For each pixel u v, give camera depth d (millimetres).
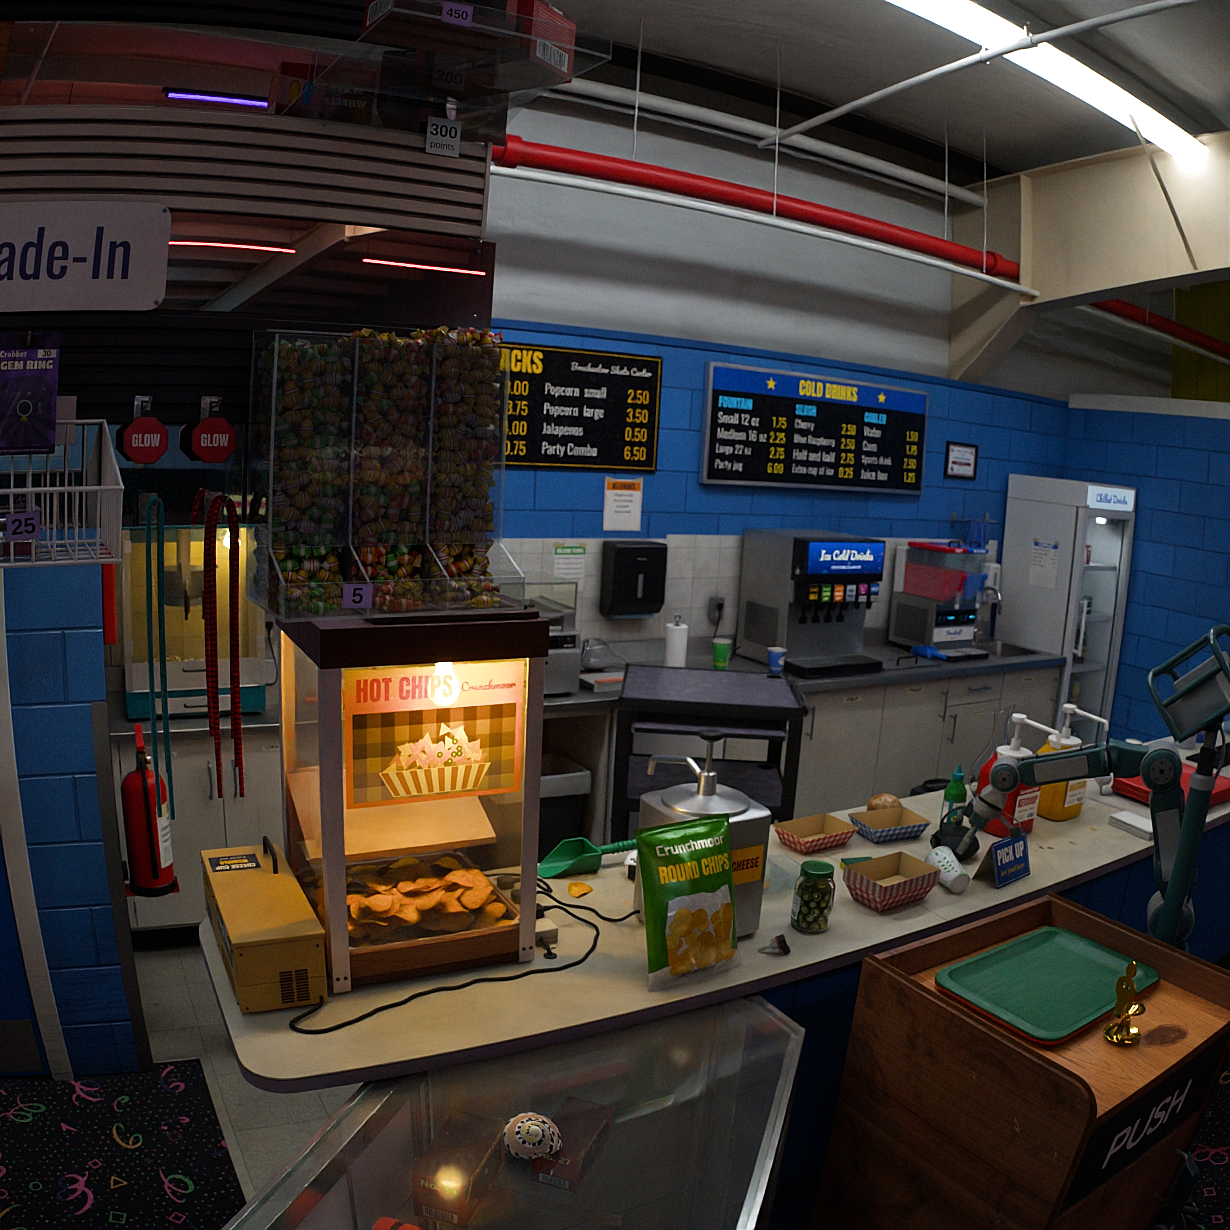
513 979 1774
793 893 2204
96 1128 2413
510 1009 1671
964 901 2168
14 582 2377
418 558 1403
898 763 5221
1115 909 2532
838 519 5525
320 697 1575
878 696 5054
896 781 5239
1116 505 5789
